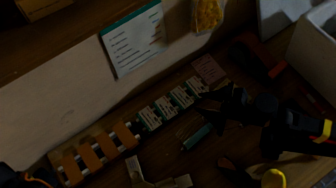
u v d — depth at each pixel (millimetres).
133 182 1069
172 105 1263
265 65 1220
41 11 558
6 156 1103
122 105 1297
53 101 1043
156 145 1202
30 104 991
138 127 1244
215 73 1326
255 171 1123
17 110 976
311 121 912
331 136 890
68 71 985
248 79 1301
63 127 1177
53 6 563
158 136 1219
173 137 1211
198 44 1315
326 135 890
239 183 1059
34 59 528
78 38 549
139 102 1296
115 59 1066
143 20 1011
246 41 1223
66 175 1166
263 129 1069
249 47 1227
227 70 1330
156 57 1206
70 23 558
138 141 1203
